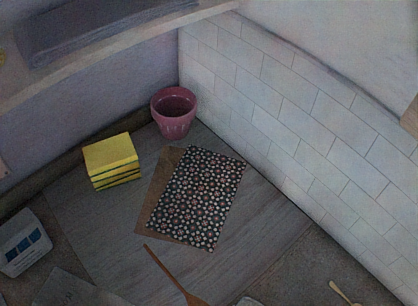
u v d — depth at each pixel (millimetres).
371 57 450
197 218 799
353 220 682
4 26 470
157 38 813
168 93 941
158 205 814
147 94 935
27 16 499
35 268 670
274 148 791
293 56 581
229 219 805
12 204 751
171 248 745
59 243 724
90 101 788
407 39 377
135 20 466
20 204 777
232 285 694
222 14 667
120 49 453
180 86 1005
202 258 734
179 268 714
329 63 529
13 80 379
